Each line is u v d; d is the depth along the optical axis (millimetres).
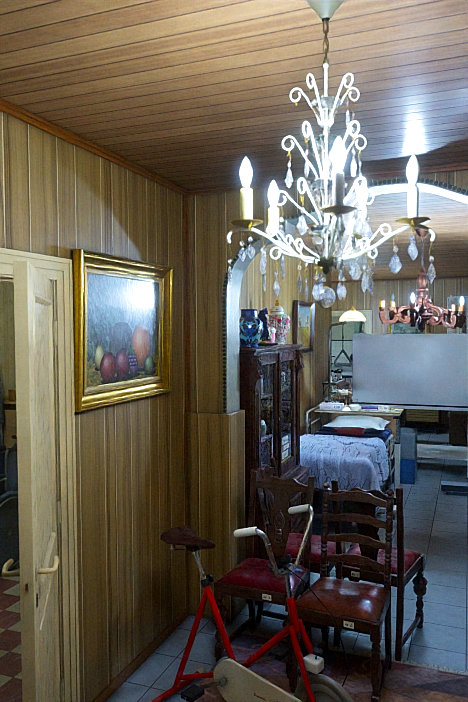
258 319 4278
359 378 7756
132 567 3255
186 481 3856
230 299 3808
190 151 2970
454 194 3311
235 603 3859
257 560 3554
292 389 4983
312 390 6973
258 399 4115
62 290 2654
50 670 2317
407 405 7560
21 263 1771
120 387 3091
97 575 2947
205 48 1877
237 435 3865
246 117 2495
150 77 2091
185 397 3838
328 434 6575
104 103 2329
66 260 2663
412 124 2595
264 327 4627
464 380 7301
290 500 4703
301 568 3466
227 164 3210
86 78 2096
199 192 3767
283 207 3593
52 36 1793
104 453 2994
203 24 1728
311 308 6744
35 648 1828
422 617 3705
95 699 2928
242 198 1505
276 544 3616
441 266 8737
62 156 2665
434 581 4404
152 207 3424
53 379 2581
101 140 2787
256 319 4290
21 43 1836
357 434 6351
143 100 2301
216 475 3800
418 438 10042
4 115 2332
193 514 3869
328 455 5241
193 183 3627
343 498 3374
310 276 6837
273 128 2635
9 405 5257
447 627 3730
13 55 1916
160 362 3493
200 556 3864
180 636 3642
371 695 2880
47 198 2573
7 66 1996
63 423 2669
